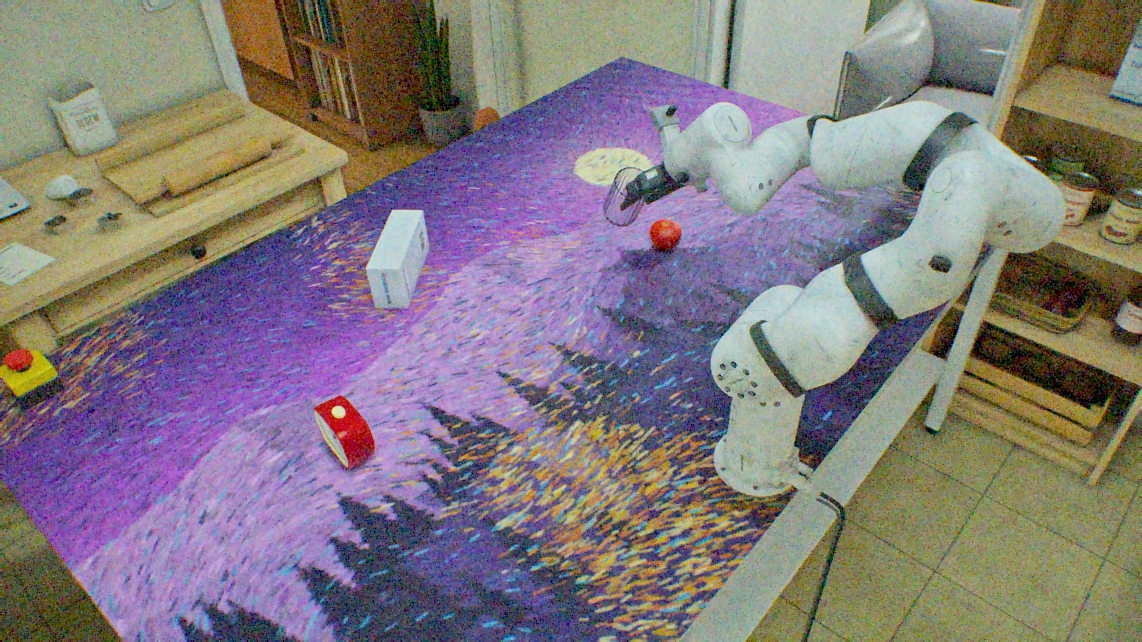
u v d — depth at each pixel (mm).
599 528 1140
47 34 2011
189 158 2040
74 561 1117
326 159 2049
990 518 2065
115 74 2171
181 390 1371
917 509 2093
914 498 2120
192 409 1337
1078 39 1891
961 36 2841
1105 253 1822
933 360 2180
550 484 1201
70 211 1893
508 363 1403
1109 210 1829
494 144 2007
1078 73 1881
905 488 2145
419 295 1554
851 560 1984
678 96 2188
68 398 1363
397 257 1492
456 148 1996
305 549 1125
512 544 1123
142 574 1099
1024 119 1961
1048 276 2220
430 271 1612
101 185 1981
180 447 1273
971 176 779
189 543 1136
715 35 2615
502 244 1677
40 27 1993
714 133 1090
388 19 3415
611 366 1391
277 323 1501
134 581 1091
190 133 2123
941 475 2175
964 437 2274
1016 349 2369
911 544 2014
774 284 1552
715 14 2566
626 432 1275
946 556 1985
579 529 1139
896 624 1853
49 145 2122
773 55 2873
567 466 1226
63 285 1678
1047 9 1691
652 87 2235
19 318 1658
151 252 1793
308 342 1458
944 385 2175
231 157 1948
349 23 3284
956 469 2189
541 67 3232
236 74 2413
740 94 2188
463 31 3447
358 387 1367
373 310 1523
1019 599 1891
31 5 1959
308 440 1279
